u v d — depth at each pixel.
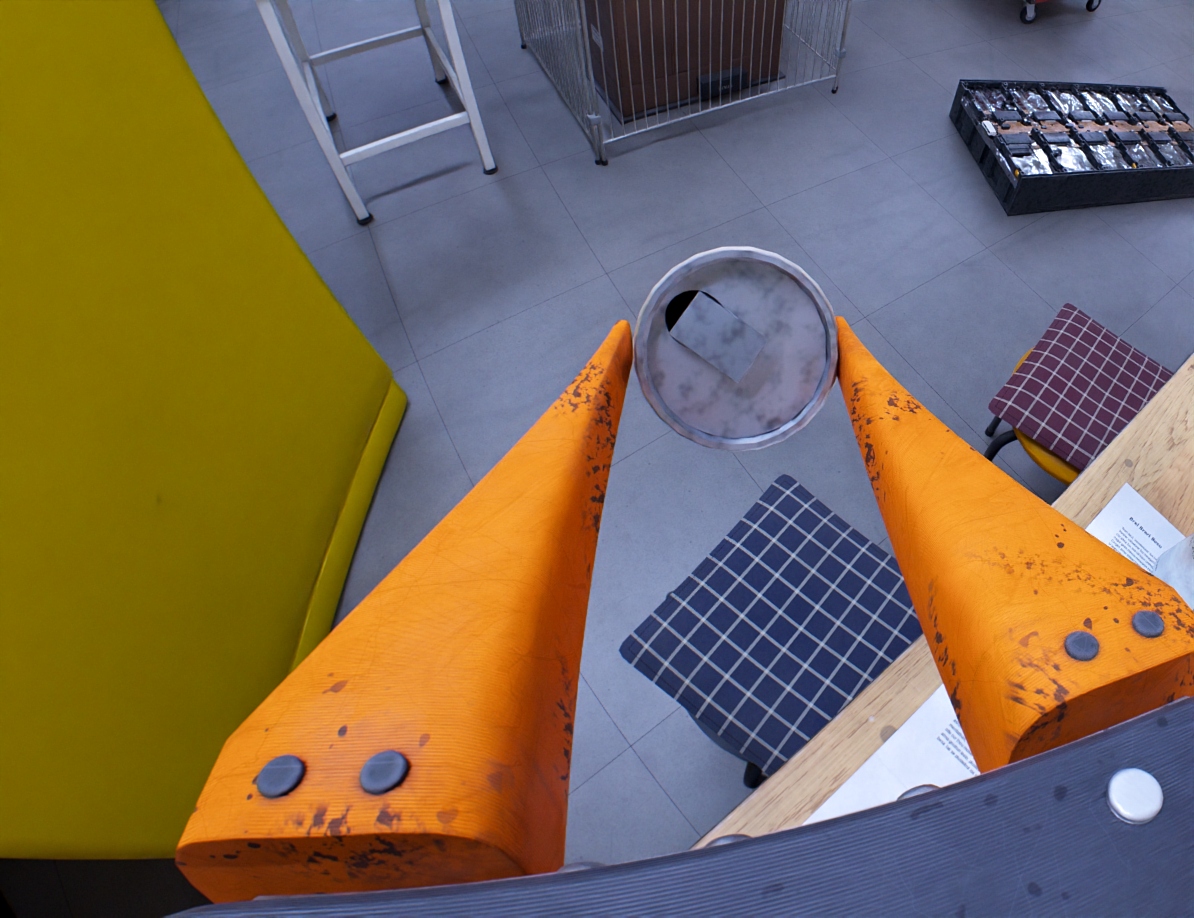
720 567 0.644
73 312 0.316
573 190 1.426
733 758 0.843
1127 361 1.069
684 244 1.456
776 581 0.655
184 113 0.437
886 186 1.845
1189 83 3.116
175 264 0.444
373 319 1.018
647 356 0.138
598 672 0.843
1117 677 0.069
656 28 1.526
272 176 1.077
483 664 0.052
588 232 1.369
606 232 1.389
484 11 1.715
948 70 2.393
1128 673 0.070
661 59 1.605
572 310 1.231
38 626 0.242
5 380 0.243
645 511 1.043
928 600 0.093
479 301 1.149
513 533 0.070
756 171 1.699
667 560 1.005
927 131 2.089
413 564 0.060
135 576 0.363
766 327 0.152
